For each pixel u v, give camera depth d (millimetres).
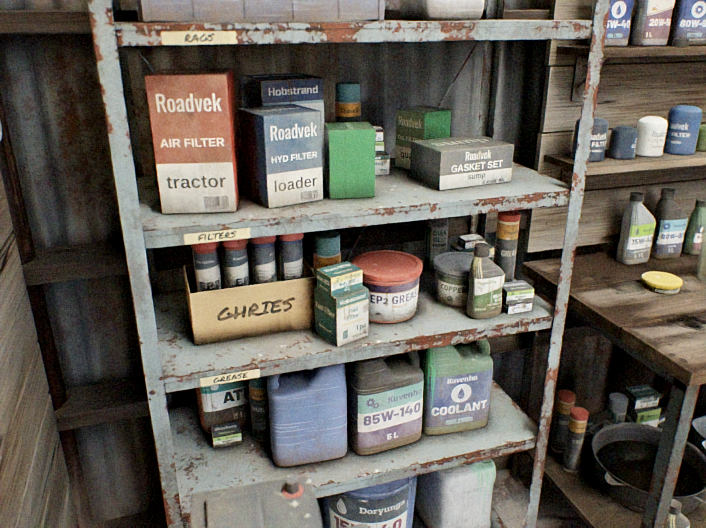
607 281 1844
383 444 1580
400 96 1829
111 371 1876
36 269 1536
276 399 1461
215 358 1321
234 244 1334
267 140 1207
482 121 1750
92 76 1571
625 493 1886
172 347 1366
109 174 1669
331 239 1406
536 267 1948
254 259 1379
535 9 1867
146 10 1044
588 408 2583
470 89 1888
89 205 1679
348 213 1241
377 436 1562
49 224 1658
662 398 2660
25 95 1533
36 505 1391
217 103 1156
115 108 1036
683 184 2048
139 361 1892
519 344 2114
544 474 2074
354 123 1342
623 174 1956
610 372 2546
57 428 1698
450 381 1591
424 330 1436
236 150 1280
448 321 1478
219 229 1171
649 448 2112
